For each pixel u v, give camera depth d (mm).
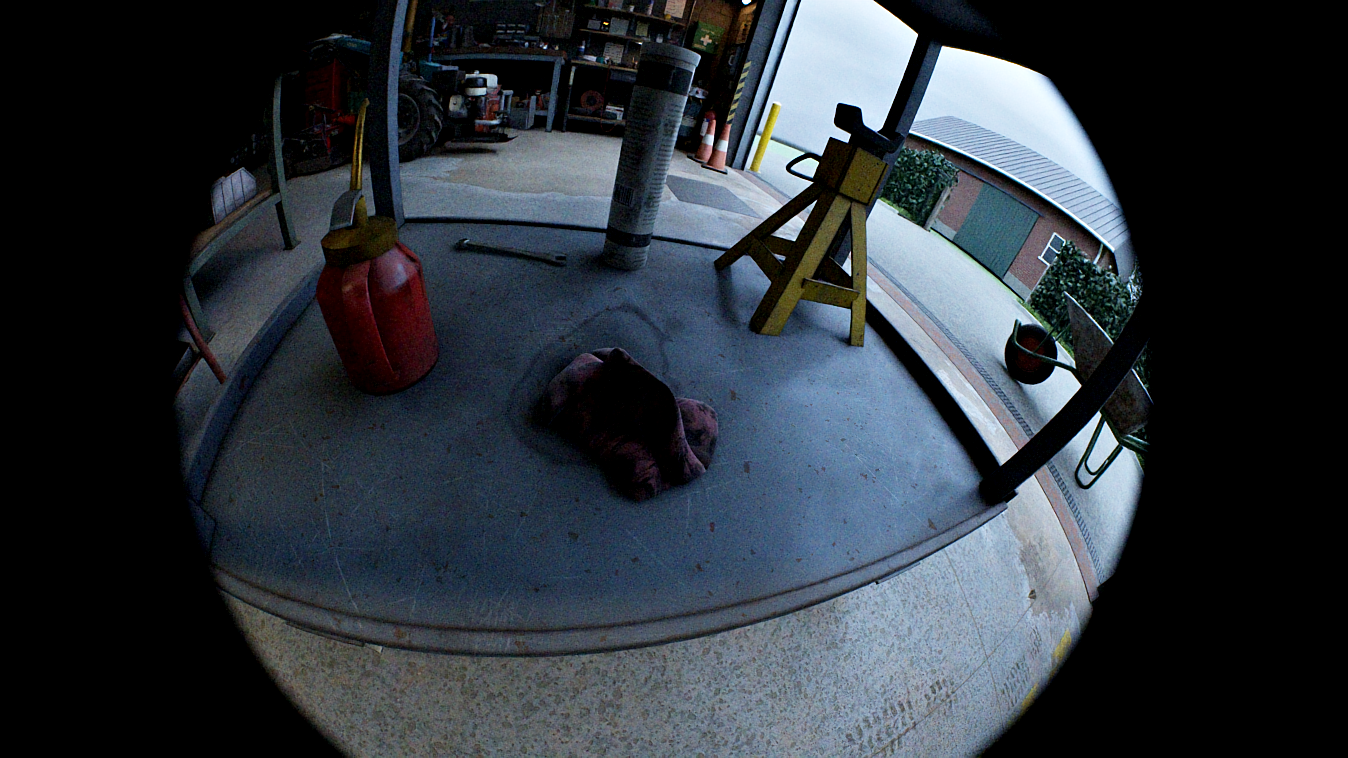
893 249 2758
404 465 174
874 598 465
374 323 143
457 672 286
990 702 297
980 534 601
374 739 178
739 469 235
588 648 133
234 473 118
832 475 249
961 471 290
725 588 173
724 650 382
